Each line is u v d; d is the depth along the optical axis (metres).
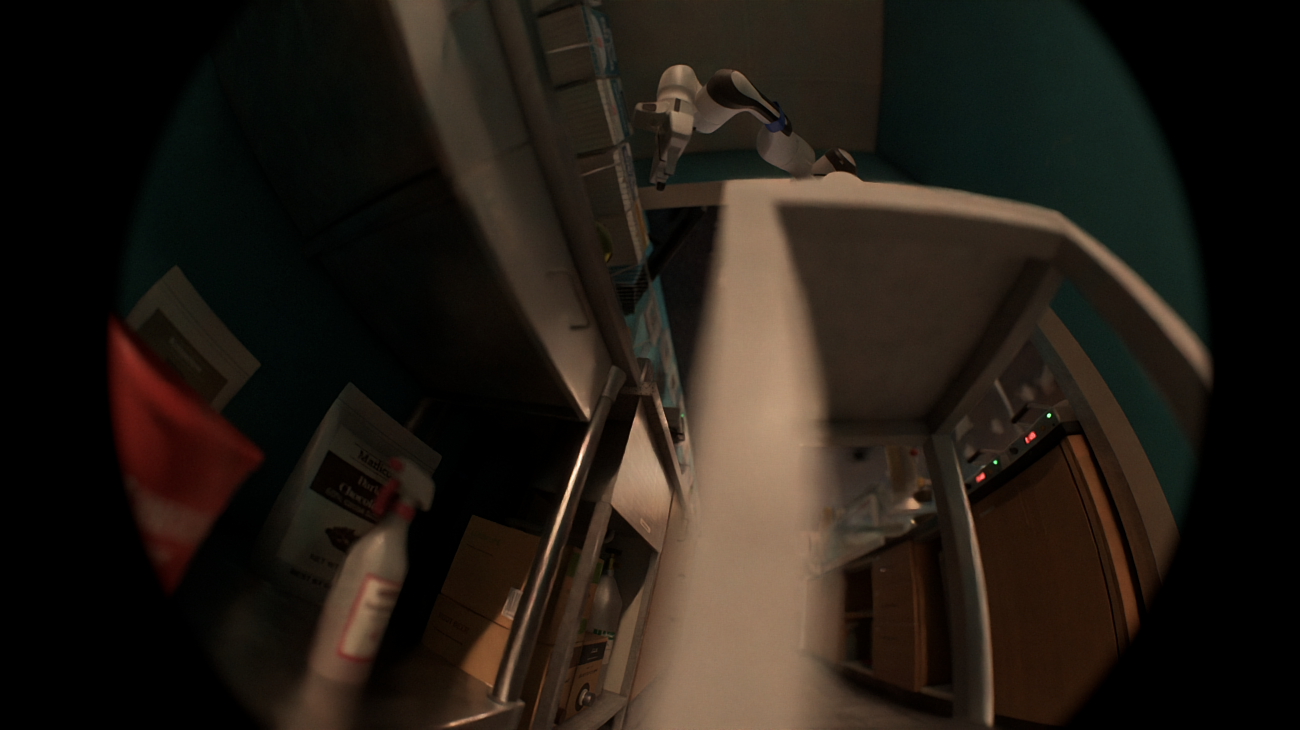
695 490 0.090
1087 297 0.143
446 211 0.304
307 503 0.301
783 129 0.636
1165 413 0.179
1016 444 0.628
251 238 0.312
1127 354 0.280
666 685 0.054
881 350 0.367
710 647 0.059
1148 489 0.188
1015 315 0.245
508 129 0.307
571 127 1.069
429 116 0.209
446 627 0.438
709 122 0.624
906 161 1.240
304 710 0.079
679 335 3.815
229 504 0.260
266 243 0.344
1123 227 0.258
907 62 0.961
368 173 0.271
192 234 0.200
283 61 0.147
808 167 0.755
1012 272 0.237
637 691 0.716
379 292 0.438
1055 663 0.226
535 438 1.083
